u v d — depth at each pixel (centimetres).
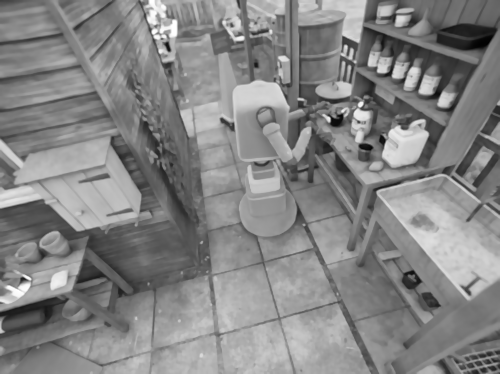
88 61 104.8
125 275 216.6
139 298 213.0
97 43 122.7
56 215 156.7
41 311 179.1
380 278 196.2
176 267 222.6
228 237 245.1
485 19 127.3
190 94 506.9
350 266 206.6
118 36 160.3
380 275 197.8
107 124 125.1
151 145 174.2
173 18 849.6
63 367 183.0
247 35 350.1
